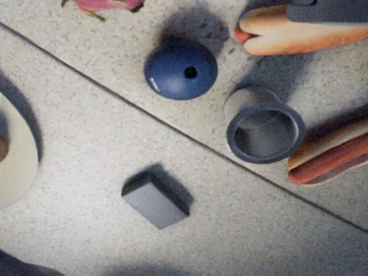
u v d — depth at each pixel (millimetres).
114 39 397
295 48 359
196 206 434
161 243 446
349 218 435
